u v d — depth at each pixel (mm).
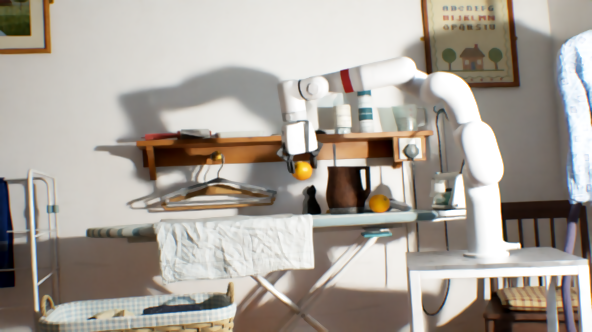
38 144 2248
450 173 2015
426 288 2437
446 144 2478
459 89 1693
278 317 2346
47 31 2255
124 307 1681
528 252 1743
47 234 2238
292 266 1775
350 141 2391
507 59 2528
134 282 2275
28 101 2250
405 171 2433
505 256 1677
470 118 1703
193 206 2320
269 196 2248
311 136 1850
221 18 2369
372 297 2403
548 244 2523
